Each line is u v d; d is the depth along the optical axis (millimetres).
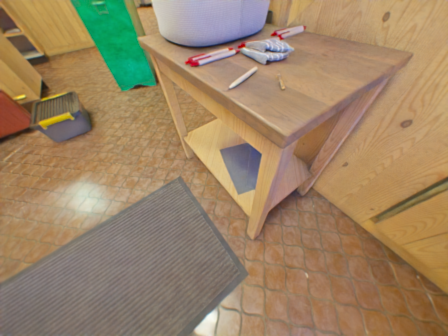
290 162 739
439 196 438
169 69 519
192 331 539
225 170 731
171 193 865
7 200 906
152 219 780
